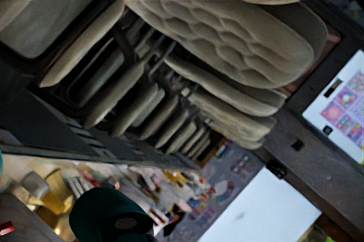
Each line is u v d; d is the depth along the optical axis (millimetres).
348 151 5866
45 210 1348
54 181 1227
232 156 5955
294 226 5860
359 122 5877
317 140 5704
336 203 5650
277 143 5733
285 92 5955
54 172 1229
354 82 5907
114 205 209
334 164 5676
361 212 5626
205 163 5706
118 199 213
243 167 5939
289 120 5739
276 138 5737
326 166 5681
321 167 5684
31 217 1069
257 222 5892
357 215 5627
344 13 5961
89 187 1513
